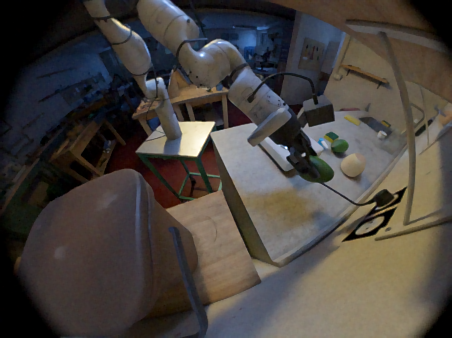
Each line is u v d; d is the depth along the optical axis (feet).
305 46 5.188
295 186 1.266
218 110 8.708
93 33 3.292
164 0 0.289
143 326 0.325
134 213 0.237
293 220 1.046
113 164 5.503
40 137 3.302
